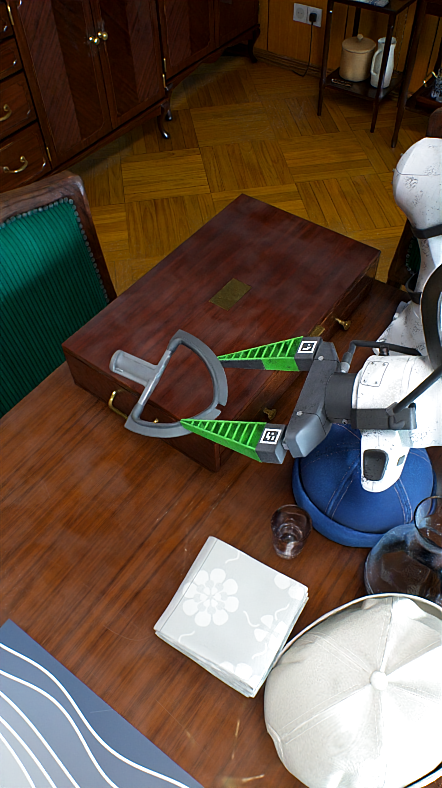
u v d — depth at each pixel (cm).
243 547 83.8
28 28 203.8
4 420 98.2
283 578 75.7
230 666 68.8
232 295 100.0
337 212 254.7
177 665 74.5
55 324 118.6
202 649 70.3
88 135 249.7
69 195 112.4
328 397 58.3
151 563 82.7
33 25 204.8
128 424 68.5
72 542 84.9
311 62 327.8
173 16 271.3
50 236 110.3
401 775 50.8
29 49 207.8
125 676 73.9
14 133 220.4
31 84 215.4
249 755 68.3
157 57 261.5
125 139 295.1
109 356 92.6
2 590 80.9
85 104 240.5
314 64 327.4
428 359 52.4
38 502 88.9
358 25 292.1
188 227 250.9
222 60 345.7
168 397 87.4
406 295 113.6
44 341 117.8
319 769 50.3
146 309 98.6
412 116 302.0
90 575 81.9
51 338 119.0
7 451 94.5
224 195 264.1
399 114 270.7
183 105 314.3
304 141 289.7
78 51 225.5
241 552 77.9
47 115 227.6
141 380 70.2
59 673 74.1
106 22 229.8
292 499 88.1
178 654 75.3
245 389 88.0
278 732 53.5
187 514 87.1
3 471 92.3
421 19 238.5
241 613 73.4
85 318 124.1
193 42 290.6
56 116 231.4
